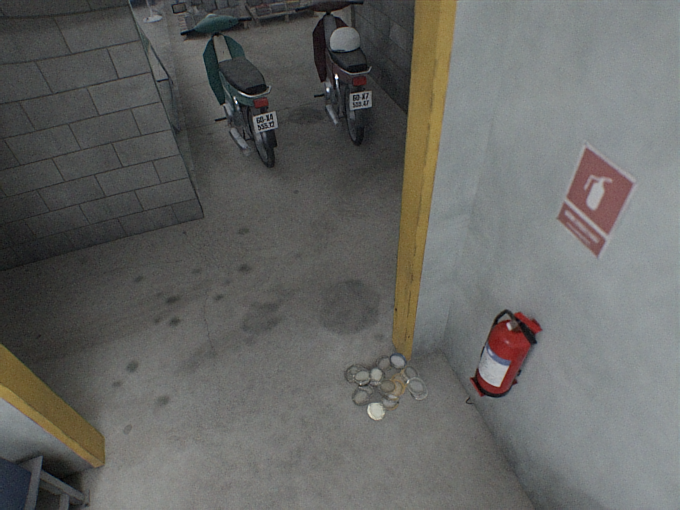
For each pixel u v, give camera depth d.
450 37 1.245
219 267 3.161
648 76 0.921
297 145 4.239
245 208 3.613
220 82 4.188
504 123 1.455
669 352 1.066
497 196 1.612
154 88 2.749
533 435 1.842
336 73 3.823
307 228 3.408
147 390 2.518
